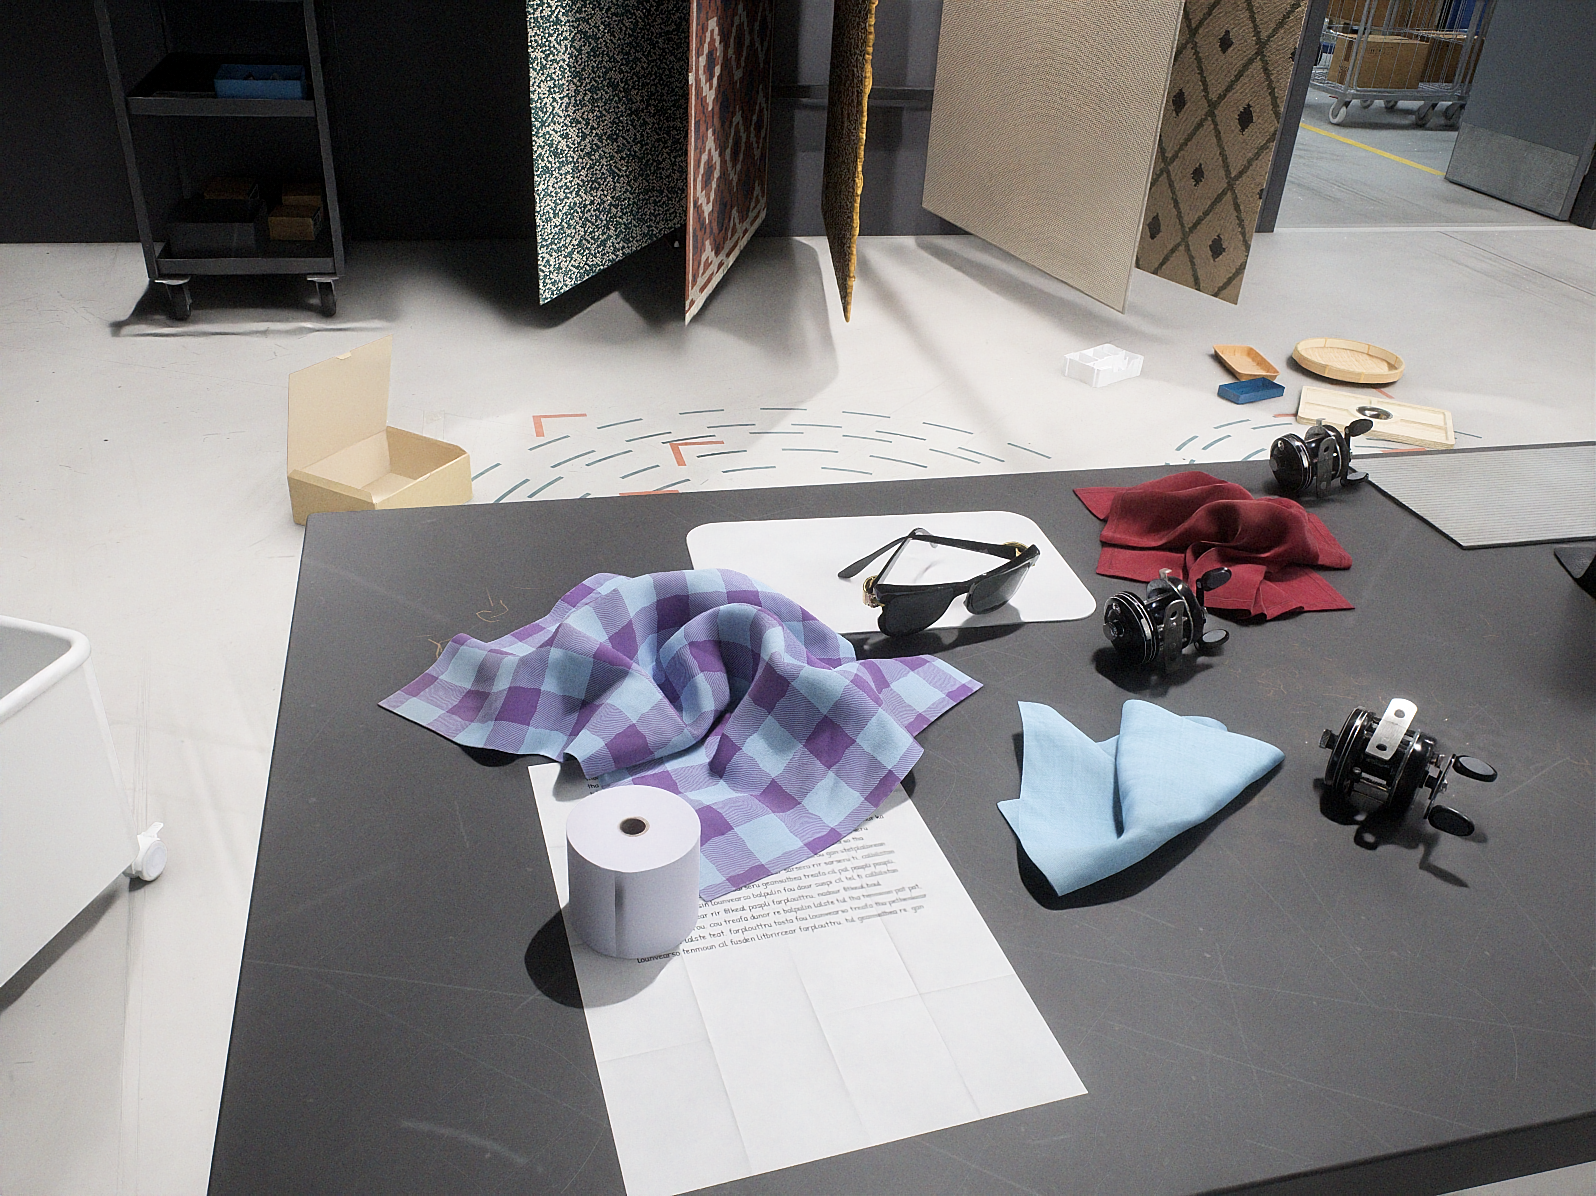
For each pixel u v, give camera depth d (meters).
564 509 1.058
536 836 0.716
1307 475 1.143
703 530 1.036
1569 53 5.501
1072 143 3.705
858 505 1.096
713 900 0.681
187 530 2.556
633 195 3.779
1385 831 0.764
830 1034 0.610
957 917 0.681
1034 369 3.634
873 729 0.763
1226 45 3.577
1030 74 3.839
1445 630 0.972
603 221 3.634
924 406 3.347
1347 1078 0.605
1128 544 1.049
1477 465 1.240
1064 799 0.764
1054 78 3.735
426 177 4.279
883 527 1.059
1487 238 5.284
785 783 0.760
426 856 0.698
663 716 0.774
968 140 4.203
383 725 0.795
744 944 0.656
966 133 4.207
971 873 0.711
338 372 2.550
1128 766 0.759
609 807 0.652
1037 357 3.722
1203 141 3.714
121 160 4.035
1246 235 3.669
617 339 3.646
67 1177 1.353
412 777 0.754
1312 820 0.768
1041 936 0.673
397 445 2.779
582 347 3.574
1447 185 6.152
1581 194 5.559
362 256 4.176
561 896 0.677
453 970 0.630
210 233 3.493
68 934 1.639
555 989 0.624
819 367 3.548
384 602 0.918
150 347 3.385
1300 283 4.548
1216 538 1.033
